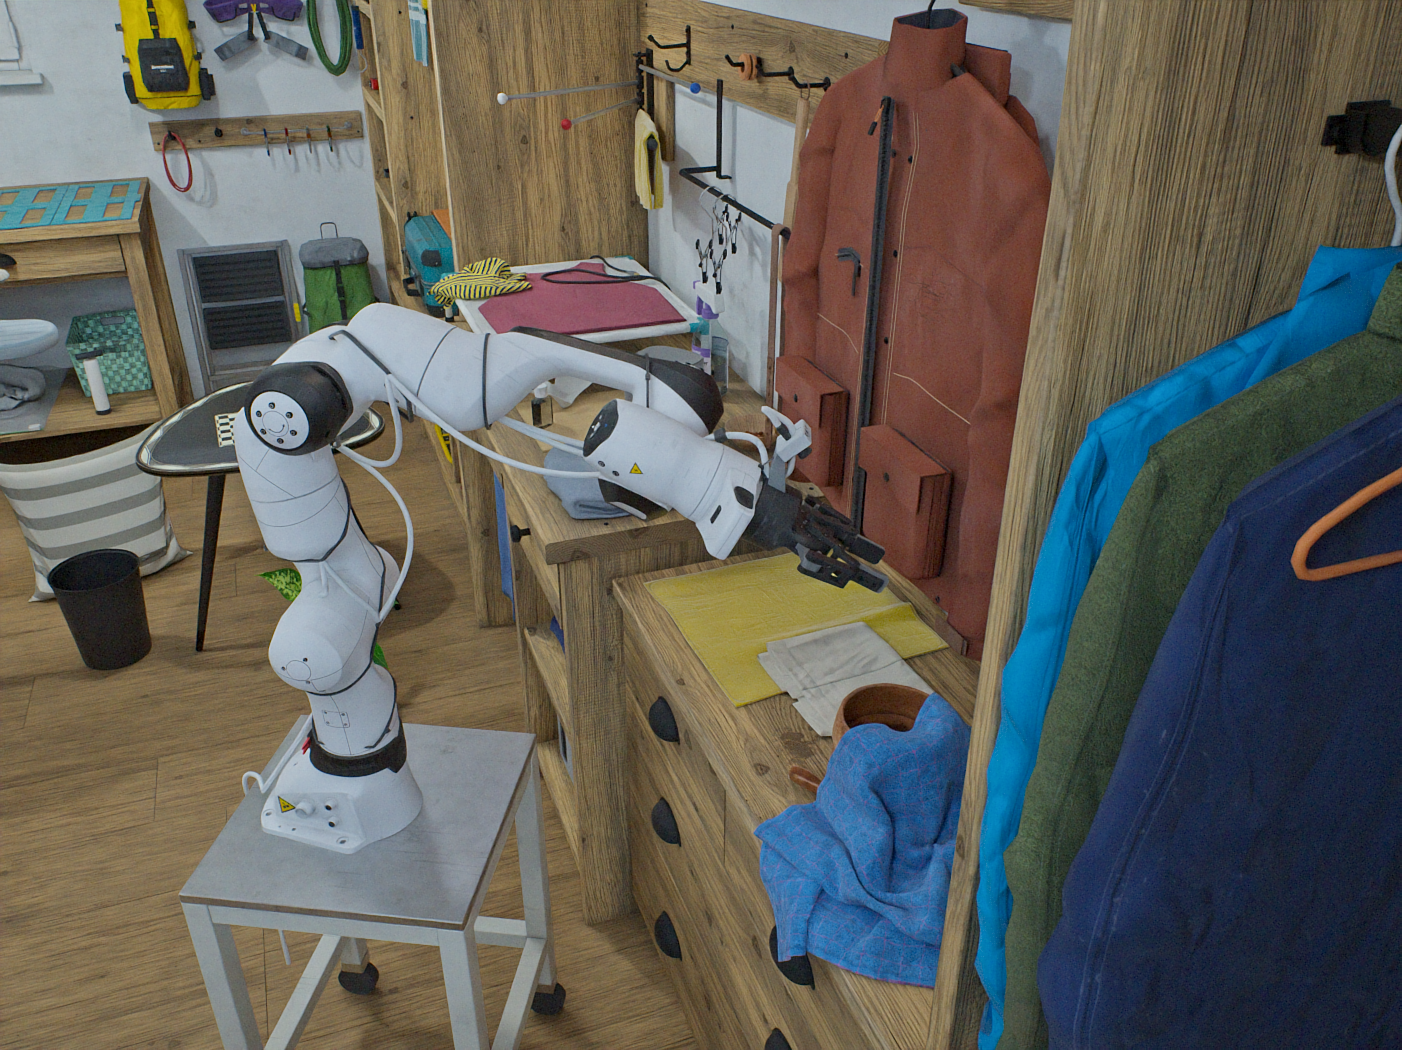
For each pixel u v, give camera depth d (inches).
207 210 171.74
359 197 178.38
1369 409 26.81
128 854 96.31
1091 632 27.35
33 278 144.18
